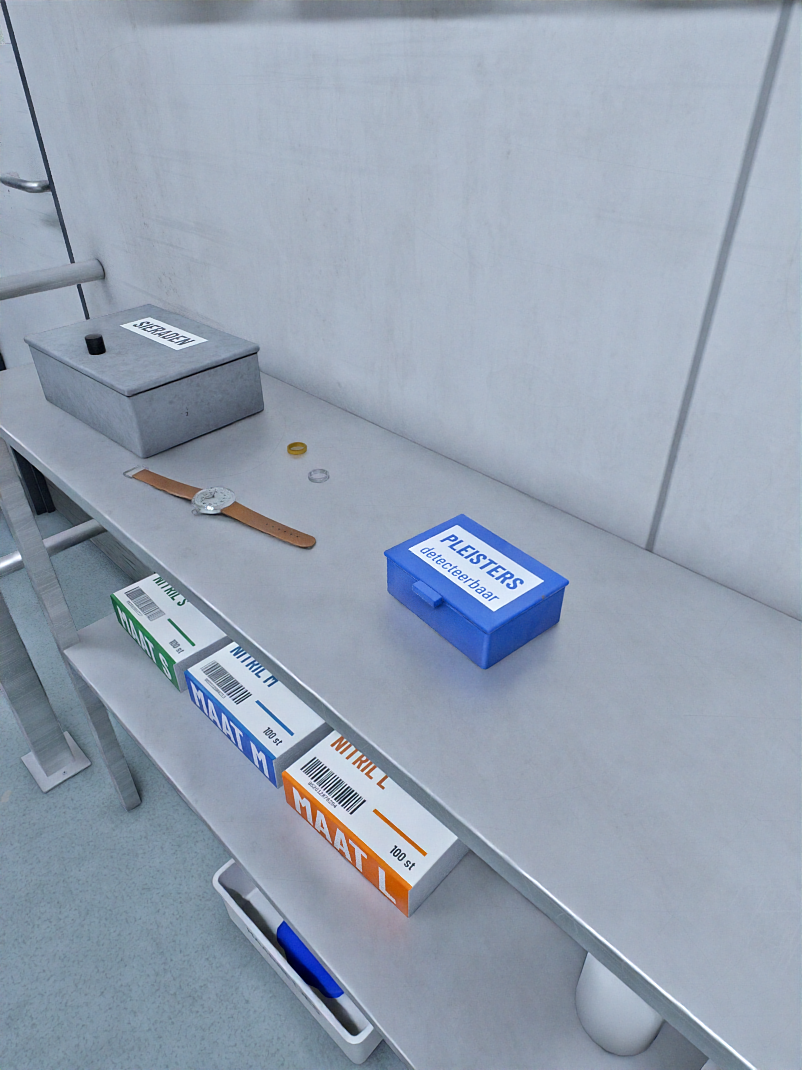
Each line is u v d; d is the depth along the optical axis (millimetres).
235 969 1143
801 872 358
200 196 840
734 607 525
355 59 592
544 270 546
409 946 750
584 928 337
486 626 451
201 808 886
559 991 714
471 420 672
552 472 626
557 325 559
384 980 723
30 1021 1083
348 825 799
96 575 1989
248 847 843
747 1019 304
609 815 384
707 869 359
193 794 903
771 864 361
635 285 499
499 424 648
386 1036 684
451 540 528
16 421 786
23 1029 1075
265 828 863
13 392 851
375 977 726
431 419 712
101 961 1154
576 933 344
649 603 529
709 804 390
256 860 830
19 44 1007
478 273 593
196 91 762
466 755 417
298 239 743
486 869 820
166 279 986
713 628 506
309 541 591
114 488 668
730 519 522
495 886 803
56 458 716
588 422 576
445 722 437
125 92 862
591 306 530
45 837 1334
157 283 1010
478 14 498
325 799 827
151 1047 1055
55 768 1443
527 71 490
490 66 508
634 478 567
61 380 770
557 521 620
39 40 961
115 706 1023
